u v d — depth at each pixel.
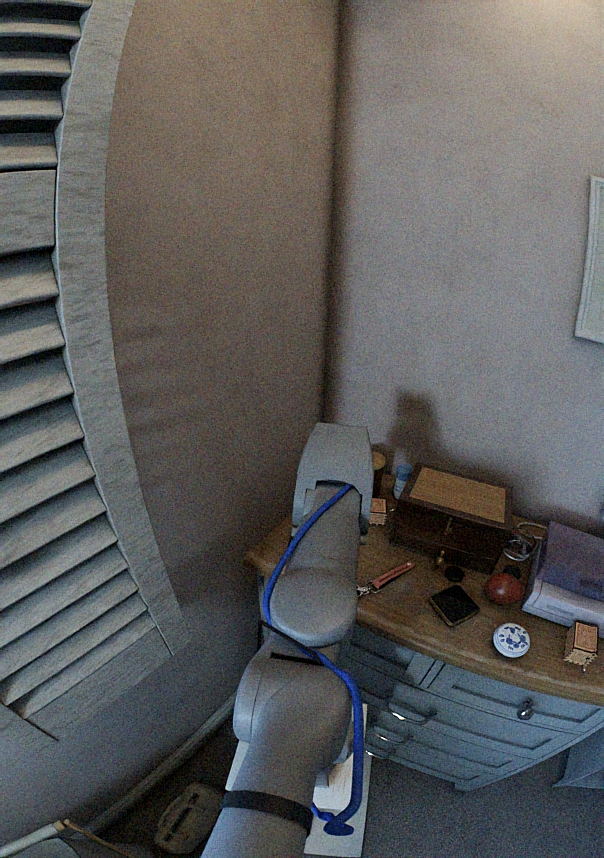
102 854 0.211
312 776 0.114
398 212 0.699
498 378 0.720
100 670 0.297
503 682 0.413
